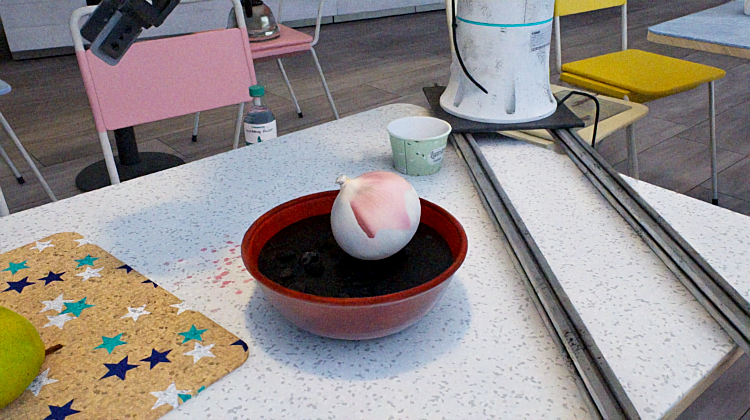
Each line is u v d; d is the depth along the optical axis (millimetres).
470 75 859
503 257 621
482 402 456
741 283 580
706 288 542
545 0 825
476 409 450
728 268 601
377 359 496
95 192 756
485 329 526
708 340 512
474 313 545
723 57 4014
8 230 680
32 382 476
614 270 600
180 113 1378
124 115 1317
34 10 3998
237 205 723
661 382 472
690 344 508
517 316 541
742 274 592
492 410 449
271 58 2568
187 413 450
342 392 466
